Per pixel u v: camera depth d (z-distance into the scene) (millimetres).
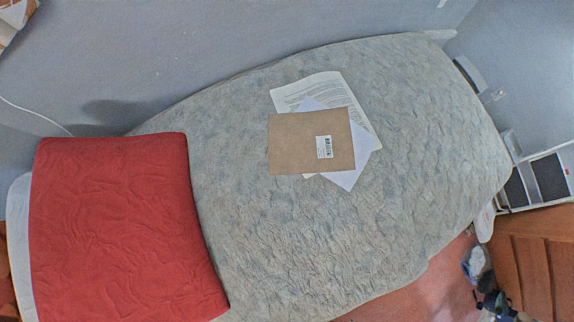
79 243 212
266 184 517
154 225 349
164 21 355
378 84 605
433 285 844
